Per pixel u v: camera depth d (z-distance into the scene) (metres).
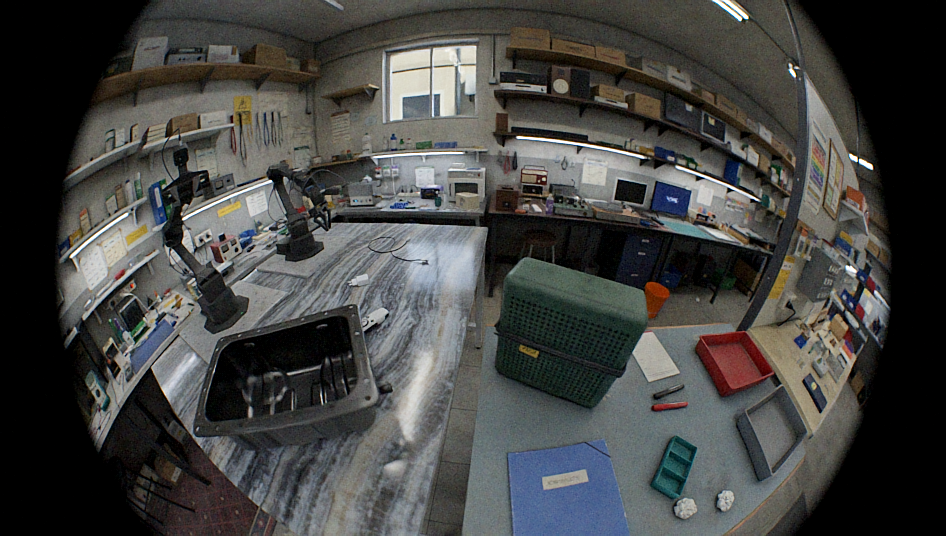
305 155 2.108
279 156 1.734
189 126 0.591
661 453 0.342
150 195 0.468
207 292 0.448
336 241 1.069
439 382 0.460
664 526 0.178
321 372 0.440
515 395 0.554
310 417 0.241
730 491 0.147
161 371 0.250
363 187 1.979
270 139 1.555
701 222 2.145
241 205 1.395
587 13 1.235
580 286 0.438
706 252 2.321
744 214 1.924
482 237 1.140
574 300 0.412
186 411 0.217
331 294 0.713
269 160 1.617
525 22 1.476
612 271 2.051
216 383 0.242
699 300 2.006
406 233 1.182
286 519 0.152
